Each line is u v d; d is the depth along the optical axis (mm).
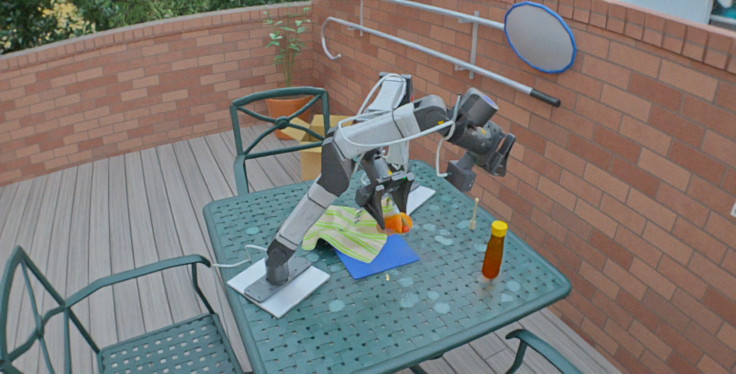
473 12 2118
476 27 2124
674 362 1479
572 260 1932
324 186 1005
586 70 1630
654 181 1466
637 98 1451
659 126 1394
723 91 1134
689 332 1405
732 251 1208
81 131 3325
